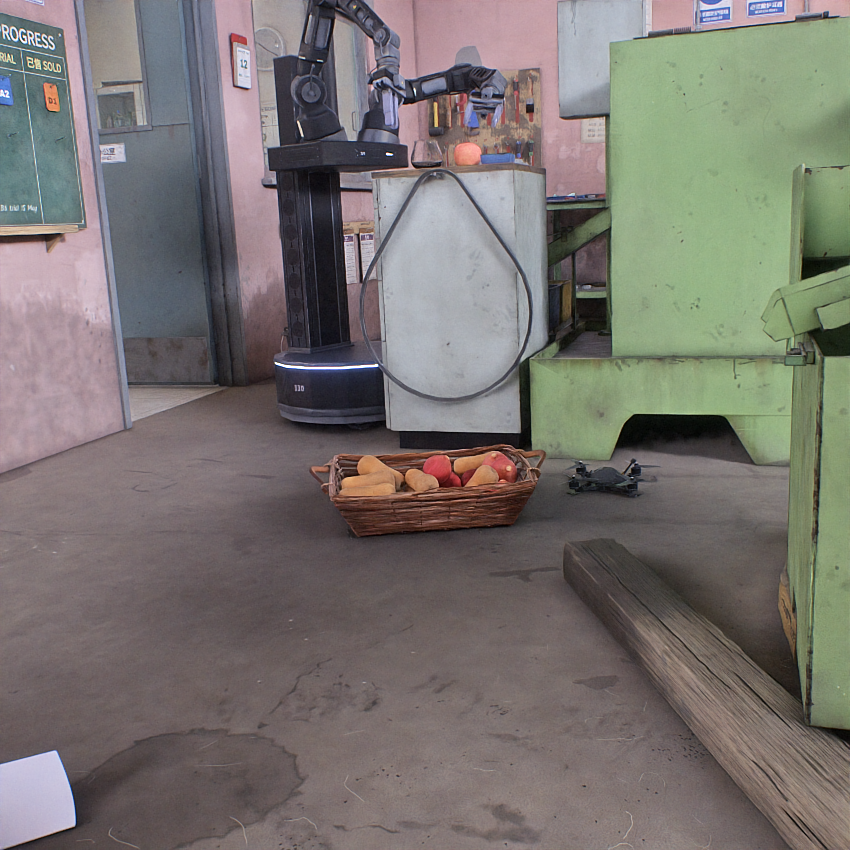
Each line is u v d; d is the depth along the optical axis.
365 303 5.805
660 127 2.788
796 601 1.368
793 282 1.461
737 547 1.993
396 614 1.738
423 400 2.957
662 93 2.766
